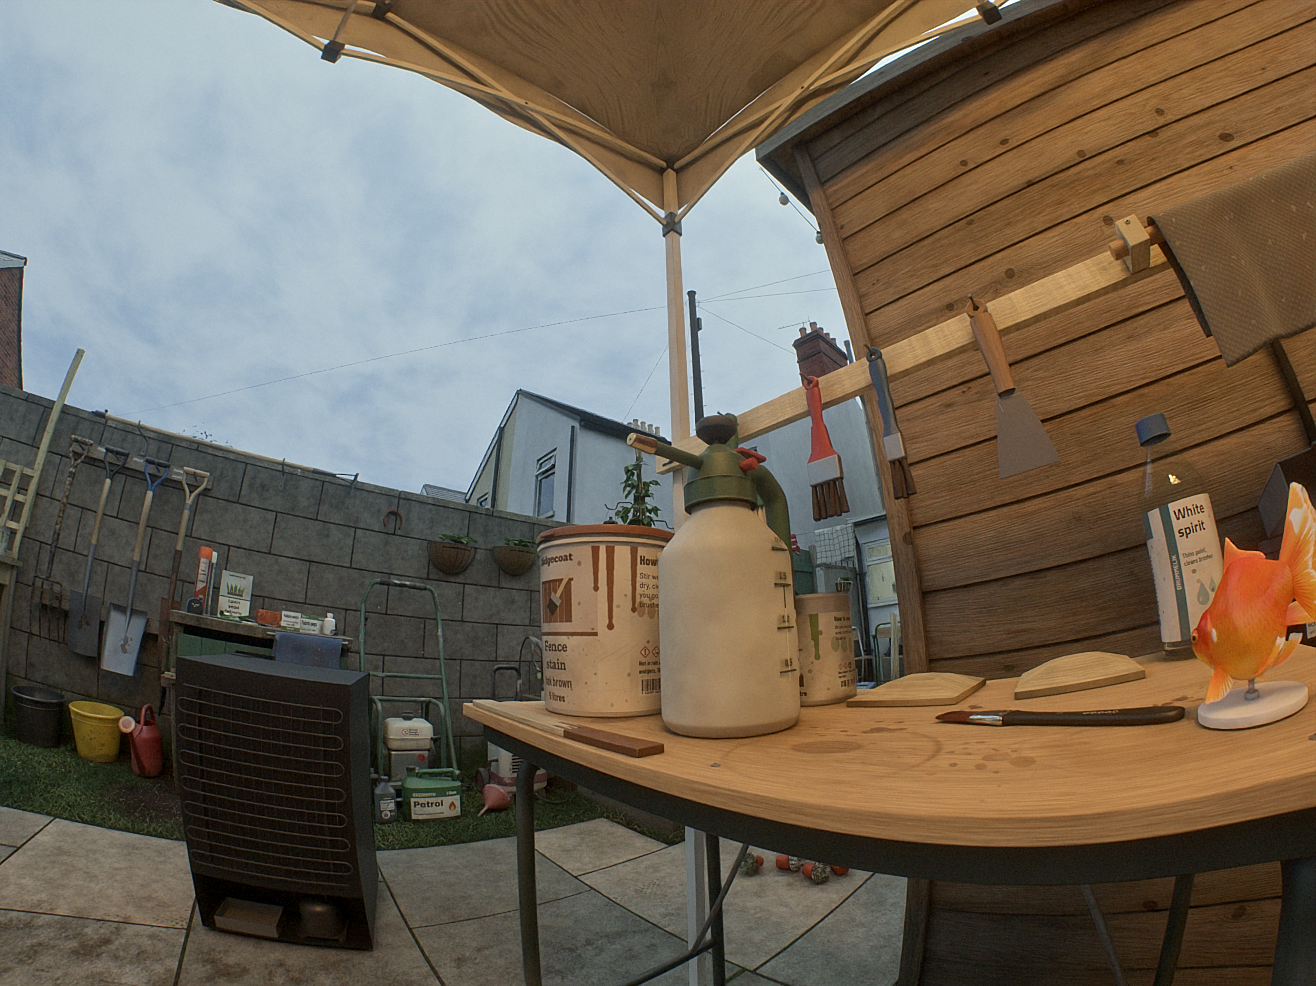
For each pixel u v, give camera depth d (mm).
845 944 734
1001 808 133
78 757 733
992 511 698
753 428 810
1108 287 409
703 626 380
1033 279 687
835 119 1119
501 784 1859
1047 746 186
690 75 1096
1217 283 259
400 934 704
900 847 166
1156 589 295
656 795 287
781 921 886
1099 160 577
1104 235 579
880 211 975
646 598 524
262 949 446
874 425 891
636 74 1091
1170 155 453
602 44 992
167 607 1379
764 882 1120
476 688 2467
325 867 643
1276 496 274
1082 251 613
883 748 265
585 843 1457
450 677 2386
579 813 1777
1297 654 118
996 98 752
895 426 581
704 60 1048
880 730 315
